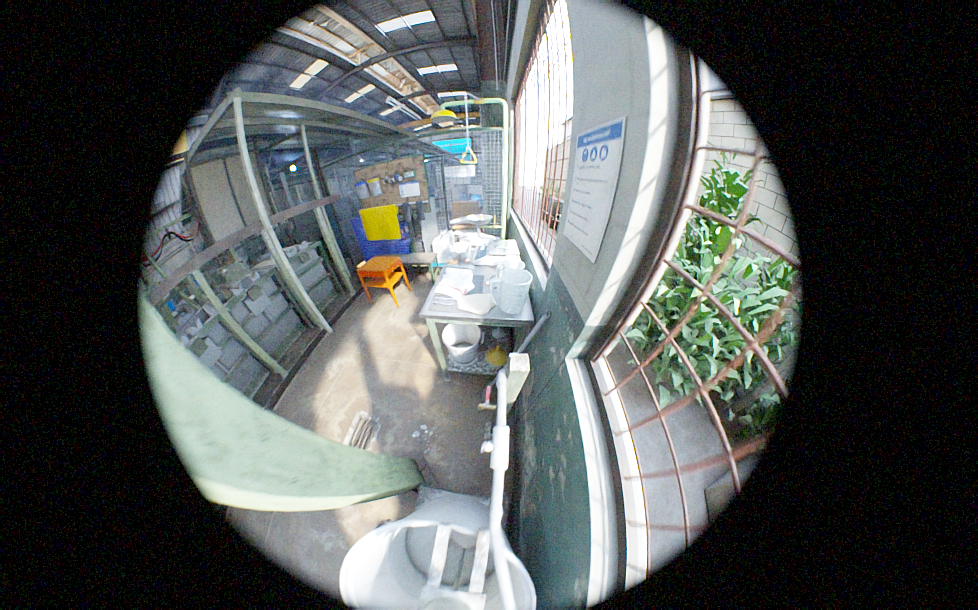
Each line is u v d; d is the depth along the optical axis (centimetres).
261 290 123.1
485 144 251.4
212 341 66.9
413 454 92.9
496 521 17.9
